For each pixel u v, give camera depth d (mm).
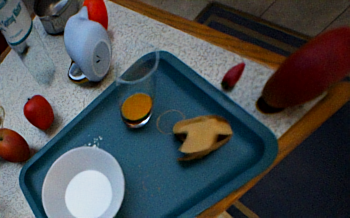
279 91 169
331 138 738
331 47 135
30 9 1534
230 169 201
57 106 308
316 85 150
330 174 723
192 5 1031
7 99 355
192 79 214
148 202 228
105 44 231
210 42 234
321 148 744
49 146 275
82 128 273
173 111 234
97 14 248
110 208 210
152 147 236
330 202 711
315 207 725
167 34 256
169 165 225
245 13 921
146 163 236
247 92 210
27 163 286
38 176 295
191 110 226
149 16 271
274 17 875
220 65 225
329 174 724
